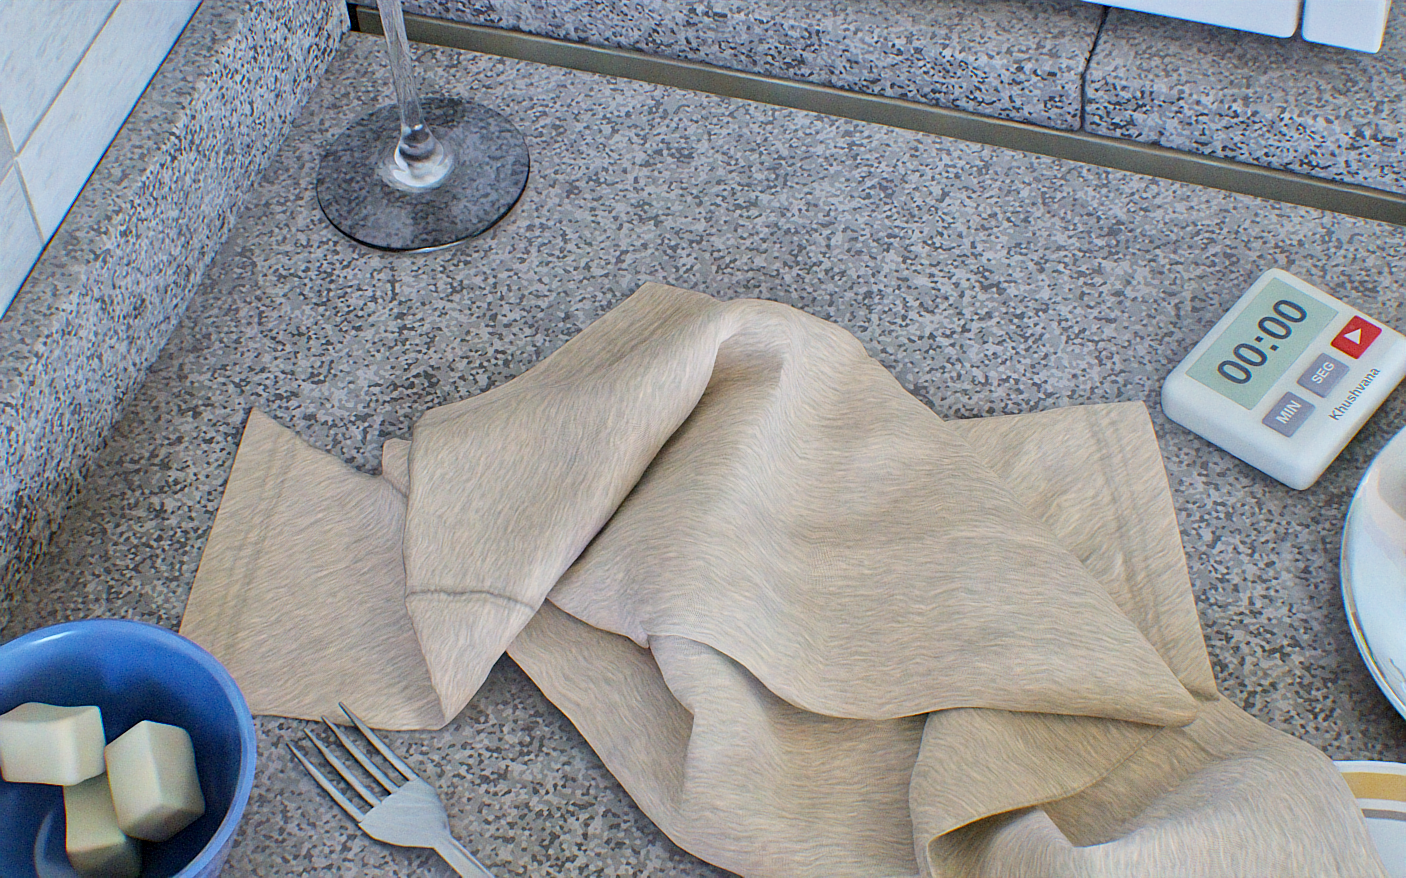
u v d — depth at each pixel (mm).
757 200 1031
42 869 864
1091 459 942
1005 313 988
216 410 987
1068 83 1036
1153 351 973
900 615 886
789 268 1009
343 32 1097
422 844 862
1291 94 1018
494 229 1031
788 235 1019
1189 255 1000
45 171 936
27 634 867
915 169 1035
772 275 1007
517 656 901
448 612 898
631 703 880
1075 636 869
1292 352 943
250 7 1015
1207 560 916
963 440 936
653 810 860
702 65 1092
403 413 980
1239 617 901
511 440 939
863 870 838
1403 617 890
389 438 973
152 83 991
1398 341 944
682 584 866
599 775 882
